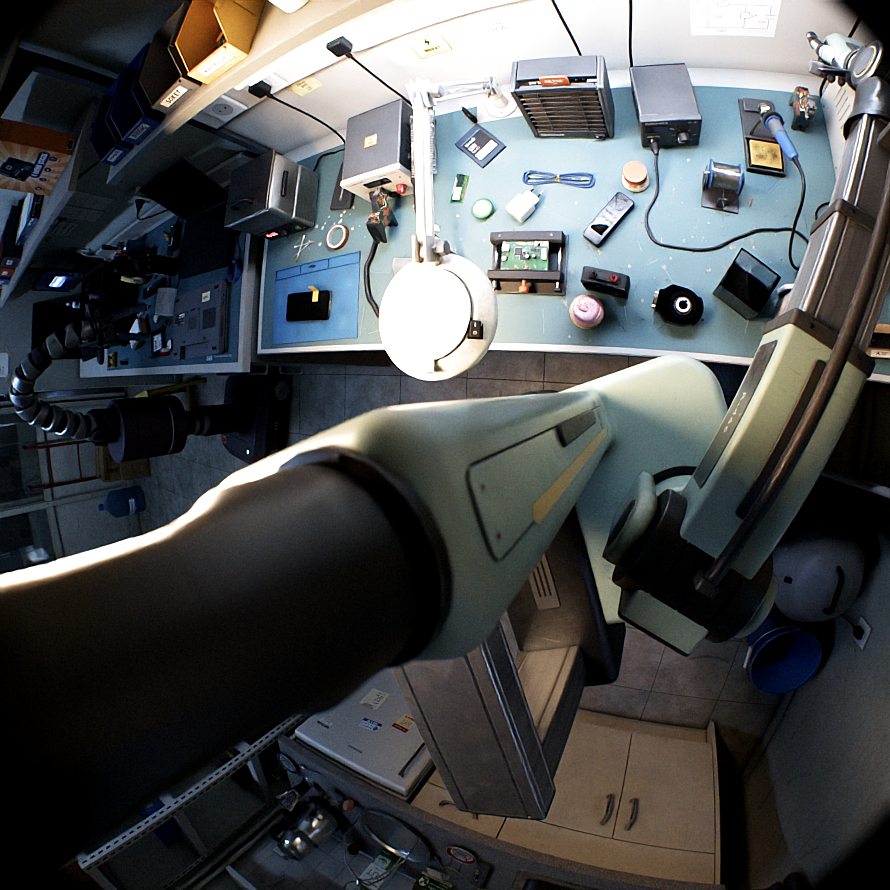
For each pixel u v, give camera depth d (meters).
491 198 0.757
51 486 2.546
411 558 0.096
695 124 0.492
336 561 0.078
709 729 1.343
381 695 1.634
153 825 0.856
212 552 0.060
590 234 0.666
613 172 0.642
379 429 0.110
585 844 0.897
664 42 0.478
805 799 0.730
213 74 0.397
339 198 0.906
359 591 0.079
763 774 1.096
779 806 0.856
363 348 0.936
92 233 1.391
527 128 0.699
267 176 0.798
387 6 0.319
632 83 0.514
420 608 0.098
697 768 1.129
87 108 0.567
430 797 1.139
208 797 1.362
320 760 1.234
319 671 0.065
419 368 0.540
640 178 0.591
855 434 1.058
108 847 0.680
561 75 0.500
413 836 1.041
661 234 0.624
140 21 0.398
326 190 0.940
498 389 1.701
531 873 0.840
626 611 0.355
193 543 0.059
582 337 0.717
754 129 0.478
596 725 1.481
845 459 1.085
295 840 1.039
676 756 1.219
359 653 0.075
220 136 0.829
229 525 0.067
